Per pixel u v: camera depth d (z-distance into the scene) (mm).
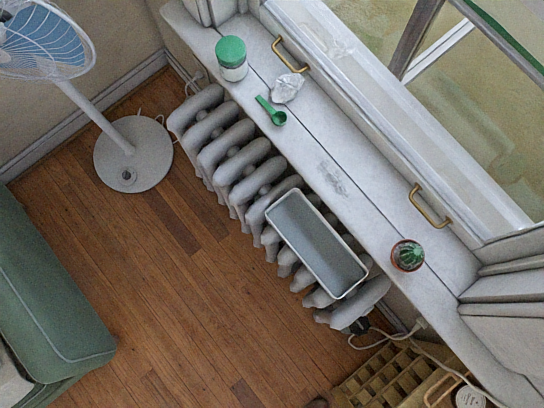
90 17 1458
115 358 1701
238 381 1674
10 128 1616
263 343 1700
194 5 1027
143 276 1760
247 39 1084
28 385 1244
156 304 1738
